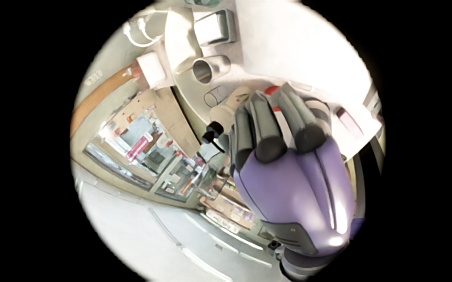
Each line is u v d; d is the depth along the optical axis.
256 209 0.051
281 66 0.085
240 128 0.074
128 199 1.328
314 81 0.073
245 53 0.104
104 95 0.319
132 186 1.637
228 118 0.164
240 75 0.206
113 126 0.608
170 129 1.855
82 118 0.198
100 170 0.893
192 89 0.330
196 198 4.602
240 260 1.578
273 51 0.077
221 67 0.170
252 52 0.094
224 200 1.910
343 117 0.106
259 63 0.100
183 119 2.066
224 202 1.947
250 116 0.078
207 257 1.273
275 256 0.074
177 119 1.926
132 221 0.917
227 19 0.090
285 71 0.087
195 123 2.176
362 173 0.243
